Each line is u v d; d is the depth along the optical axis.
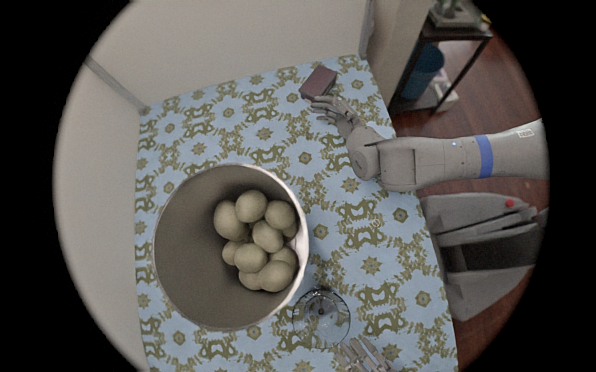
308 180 0.612
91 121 0.518
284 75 0.723
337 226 0.569
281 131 0.663
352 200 0.585
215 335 0.519
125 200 0.607
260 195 0.410
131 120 0.688
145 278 0.575
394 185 0.405
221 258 0.481
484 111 1.403
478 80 1.478
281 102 0.693
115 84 0.602
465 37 0.776
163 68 0.622
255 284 0.435
